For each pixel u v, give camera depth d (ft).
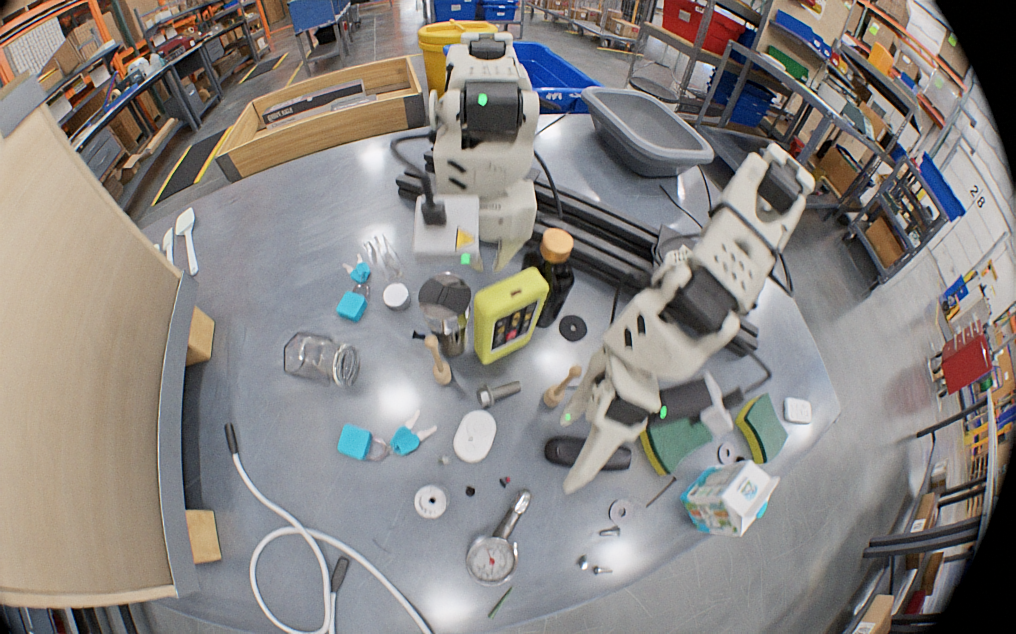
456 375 1.248
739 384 1.170
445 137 0.571
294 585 0.818
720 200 0.588
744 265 0.484
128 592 0.300
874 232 3.459
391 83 6.060
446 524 0.977
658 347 0.590
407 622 0.781
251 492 0.991
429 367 1.265
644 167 1.734
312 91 5.597
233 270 1.540
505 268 1.490
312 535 0.917
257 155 4.343
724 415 0.533
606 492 1.009
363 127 4.643
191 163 6.113
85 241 0.528
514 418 1.162
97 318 0.583
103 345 0.598
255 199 1.842
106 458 0.485
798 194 0.490
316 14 6.387
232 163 4.241
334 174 1.900
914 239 2.083
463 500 1.019
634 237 1.446
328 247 1.582
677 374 0.578
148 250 0.898
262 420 1.144
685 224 1.659
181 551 0.625
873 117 2.370
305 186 1.859
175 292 1.074
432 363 1.273
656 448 0.994
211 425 1.115
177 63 6.370
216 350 1.298
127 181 5.000
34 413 0.240
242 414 1.151
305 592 0.808
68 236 0.441
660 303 0.592
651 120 2.042
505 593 0.843
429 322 1.017
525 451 1.101
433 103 0.502
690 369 0.563
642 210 1.700
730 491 0.725
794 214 0.468
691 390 0.599
